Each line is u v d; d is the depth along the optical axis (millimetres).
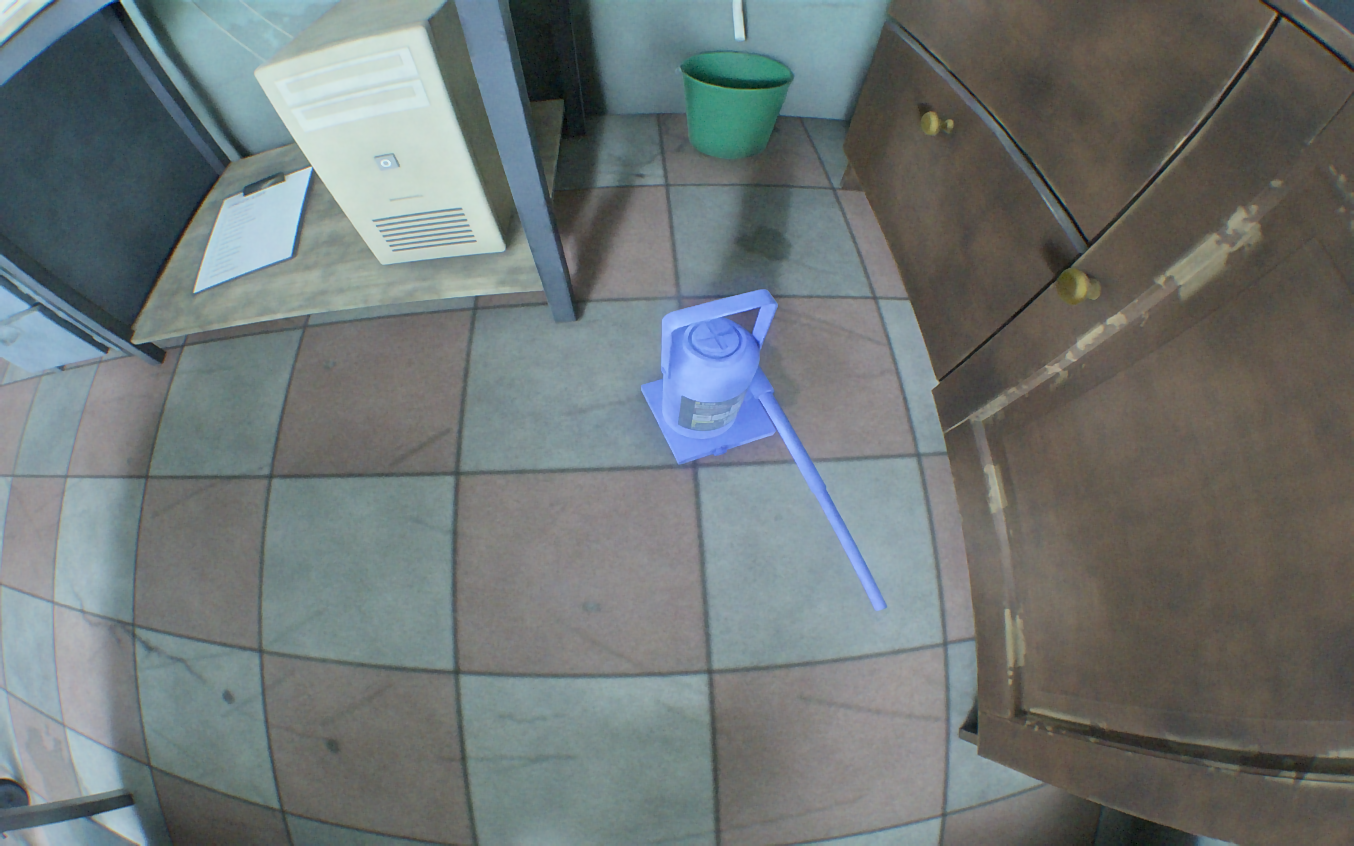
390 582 635
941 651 597
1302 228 132
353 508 672
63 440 710
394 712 569
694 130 884
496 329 776
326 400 735
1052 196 371
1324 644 117
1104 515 344
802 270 818
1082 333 360
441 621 618
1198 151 188
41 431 719
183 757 505
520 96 376
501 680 591
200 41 552
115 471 687
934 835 489
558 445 707
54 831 341
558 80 883
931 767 534
